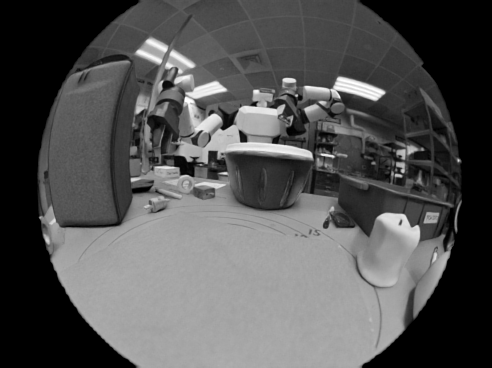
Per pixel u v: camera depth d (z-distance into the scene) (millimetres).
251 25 756
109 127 105
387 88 952
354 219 236
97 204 105
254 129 644
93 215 99
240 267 120
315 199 418
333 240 168
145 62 1056
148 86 1688
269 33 885
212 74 1971
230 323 57
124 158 184
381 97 1313
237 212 277
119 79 84
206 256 130
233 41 1079
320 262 124
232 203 330
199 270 108
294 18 530
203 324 52
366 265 88
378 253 76
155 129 243
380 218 89
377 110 1854
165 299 63
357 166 2513
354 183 221
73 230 59
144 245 119
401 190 271
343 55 880
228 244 159
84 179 83
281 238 180
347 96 1956
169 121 257
